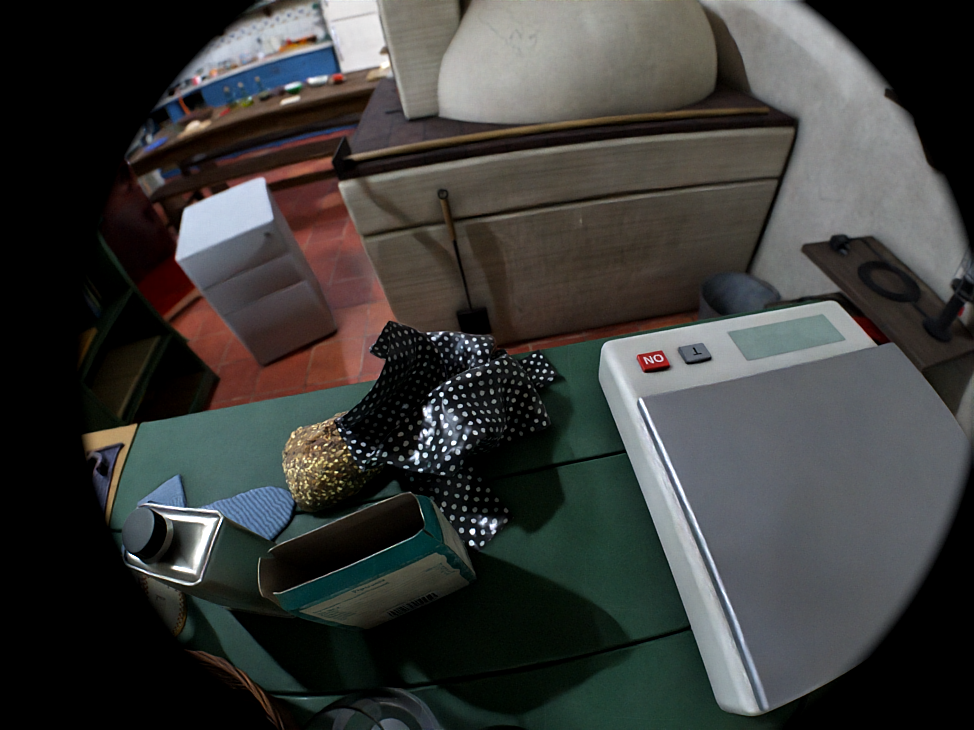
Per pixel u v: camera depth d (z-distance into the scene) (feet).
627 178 4.093
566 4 3.365
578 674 0.912
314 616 0.767
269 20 11.133
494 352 1.597
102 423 3.417
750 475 0.920
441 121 4.254
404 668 0.939
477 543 1.143
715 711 0.821
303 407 1.529
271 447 1.413
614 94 3.782
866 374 1.082
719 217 4.669
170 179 12.656
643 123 3.792
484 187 3.898
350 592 0.748
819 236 4.078
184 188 7.518
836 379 1.080
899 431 0.950
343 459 1.232
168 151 7.108
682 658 0.914
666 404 1.073
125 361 4.414
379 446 1.131
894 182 2.995
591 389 1.491
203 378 5.311
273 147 13.048
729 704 0.728
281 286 5.123
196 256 4.270
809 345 1.239
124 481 1.330
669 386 1.179
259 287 4.957
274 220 4.601
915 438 0.930
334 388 1.583
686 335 1.310
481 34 3.624
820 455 0.934
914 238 2.942
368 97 7.442
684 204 4.451
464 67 3.842
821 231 4.033
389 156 3.611
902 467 0.884
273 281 5.018
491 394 1.242
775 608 0.726
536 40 3.521
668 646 0.936
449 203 3.956
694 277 5.361
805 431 0.982
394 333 1.233
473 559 1.121
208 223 4.723
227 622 1.008
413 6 3.492
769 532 0.828
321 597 0.712
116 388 4.083
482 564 1.110
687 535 0.903
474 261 4.534
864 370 1.092
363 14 10.626
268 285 5.012
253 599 0.862
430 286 4.684
